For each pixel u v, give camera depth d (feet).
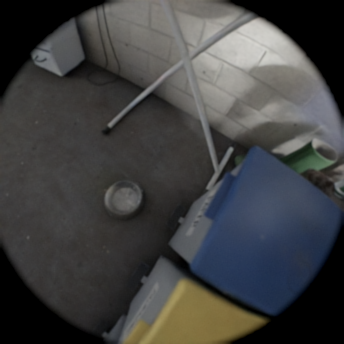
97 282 1.948
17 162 2.394
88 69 3.357
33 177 2.344
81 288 1.891
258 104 2.205
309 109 1.807
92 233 2.171
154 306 0.881
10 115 2.707
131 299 1.922
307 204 0.917
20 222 2.074
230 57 1.906
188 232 1.367
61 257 1.998
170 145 2.845
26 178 2.322
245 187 0.909
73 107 2.919
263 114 2.280
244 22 1.041
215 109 2.726
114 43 2.688
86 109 2.932
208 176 2.706
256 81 1.964
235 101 2.387
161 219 2.356
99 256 2.073
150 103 3.153
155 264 2.122
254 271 0.742
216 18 1.598
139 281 1.921
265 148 2.754
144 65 2.779
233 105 2.463
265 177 0.950
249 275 0.733
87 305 1.819
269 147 2.684
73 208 2.261
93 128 2.794
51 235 2.082
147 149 2.761
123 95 3.157
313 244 0.824
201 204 1.671
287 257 0.783
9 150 2.449
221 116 2.772
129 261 2.098
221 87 2.333
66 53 2.791
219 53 1.941
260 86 1.985
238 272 0.734
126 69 3.096
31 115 2.756
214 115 2.843
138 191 2.320
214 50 1.943
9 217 2.068
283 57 1.543
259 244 0.796
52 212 2.198
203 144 2.935
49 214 2.182
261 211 0.866
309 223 0.871
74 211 2.247
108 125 2.755
